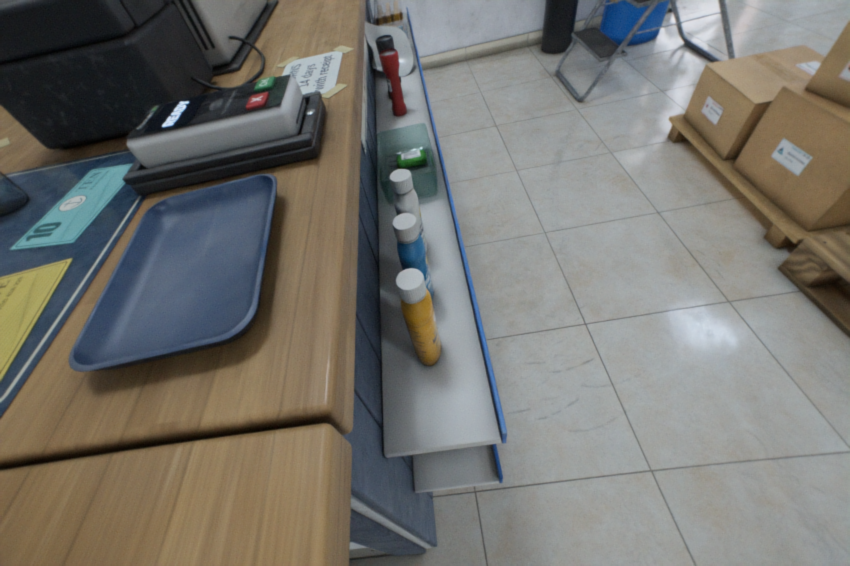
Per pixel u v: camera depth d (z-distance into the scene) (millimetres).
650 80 2069
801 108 1143
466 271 588
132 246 284
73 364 215
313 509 161
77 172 425
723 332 1111
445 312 568
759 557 800
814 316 1095
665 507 877
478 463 639
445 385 494
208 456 184
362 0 743
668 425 982
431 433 458
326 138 370
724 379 1029
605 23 2404
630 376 1079
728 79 1405
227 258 273
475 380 491
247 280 254
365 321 480
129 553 163
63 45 385
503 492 954
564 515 901
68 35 378
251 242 280
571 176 1680
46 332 263
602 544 855
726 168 1423
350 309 256
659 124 1804
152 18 429
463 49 2644
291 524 158
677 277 1256
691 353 1089
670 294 1221
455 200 1718
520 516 916
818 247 1078
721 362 1058
